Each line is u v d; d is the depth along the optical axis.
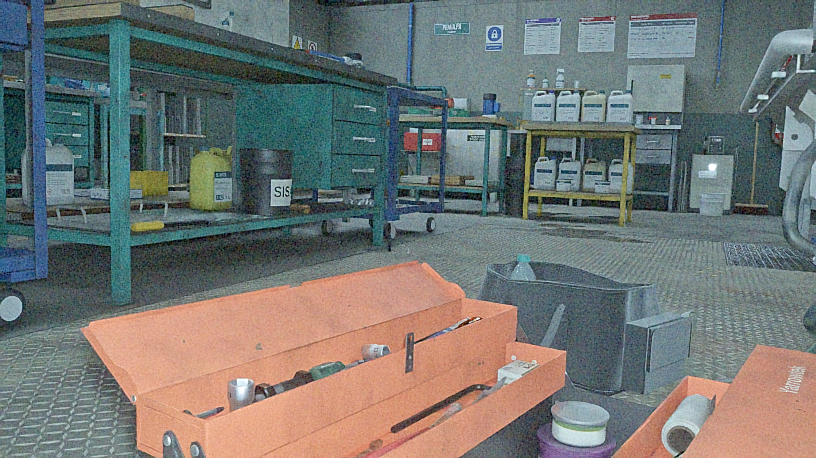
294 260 2.907
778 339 1.835
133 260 2.754
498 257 3.216
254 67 2.894
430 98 3.920
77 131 4.764
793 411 0.604
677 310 2.170
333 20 8.925
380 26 8.652
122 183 1.931
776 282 2.773
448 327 1.005
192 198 2.899
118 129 1.907
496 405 0.801
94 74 3.370
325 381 0.664
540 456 0.909
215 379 0.674
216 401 0.677
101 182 4.968
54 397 1.221
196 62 2.787
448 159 7.629
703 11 7.100
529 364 0.998
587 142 7.706
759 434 0.549
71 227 2.106
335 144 3.018
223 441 0.562
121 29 1.884
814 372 0.725
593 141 7.677
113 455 1.004
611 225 5.123
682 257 3.452
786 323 2.035
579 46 7.653
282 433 0.620
